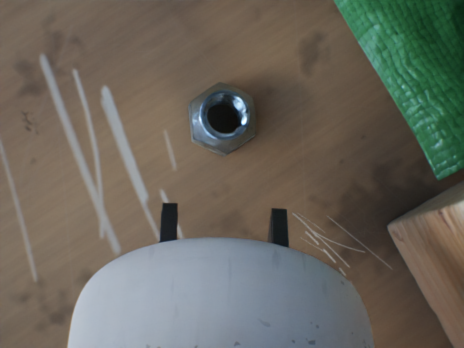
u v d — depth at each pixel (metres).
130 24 0.382
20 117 0.376
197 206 0.378
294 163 0.383
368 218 0.384
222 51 0.385
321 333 0.283
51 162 0.375
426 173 0.387
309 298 0.289
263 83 0.385
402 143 0.387
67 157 0.376
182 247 0.297
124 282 0.293
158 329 0.277
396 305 0.381
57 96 0.376
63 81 0.378
